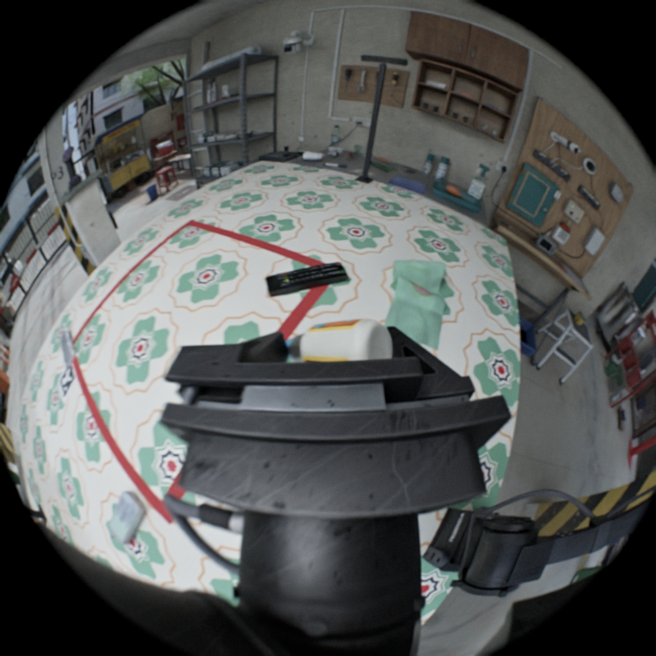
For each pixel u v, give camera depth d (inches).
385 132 47.00
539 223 38.38
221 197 27.51
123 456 8.95
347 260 20.43
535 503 29.09
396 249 22.22
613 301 57.88
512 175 35.34
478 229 28.67
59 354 11.09
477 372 15.19
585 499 14.23
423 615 4.70
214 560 2.18
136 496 7.60
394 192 31.51
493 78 15.73
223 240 21.21
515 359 16.12
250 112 52.39
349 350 3.55
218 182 31.50
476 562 4.09
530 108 18.54
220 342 14.80
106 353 12.76
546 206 33.75
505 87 16.97
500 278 22.23
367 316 17.08
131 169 112.06
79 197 11.06
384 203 28.43
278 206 25.68
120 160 100.17
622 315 49.75
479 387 14.51
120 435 9.70
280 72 36.21
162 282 17.51
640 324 33.73
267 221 23.48
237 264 19.19
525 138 27.11
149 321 15.06
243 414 2.13
